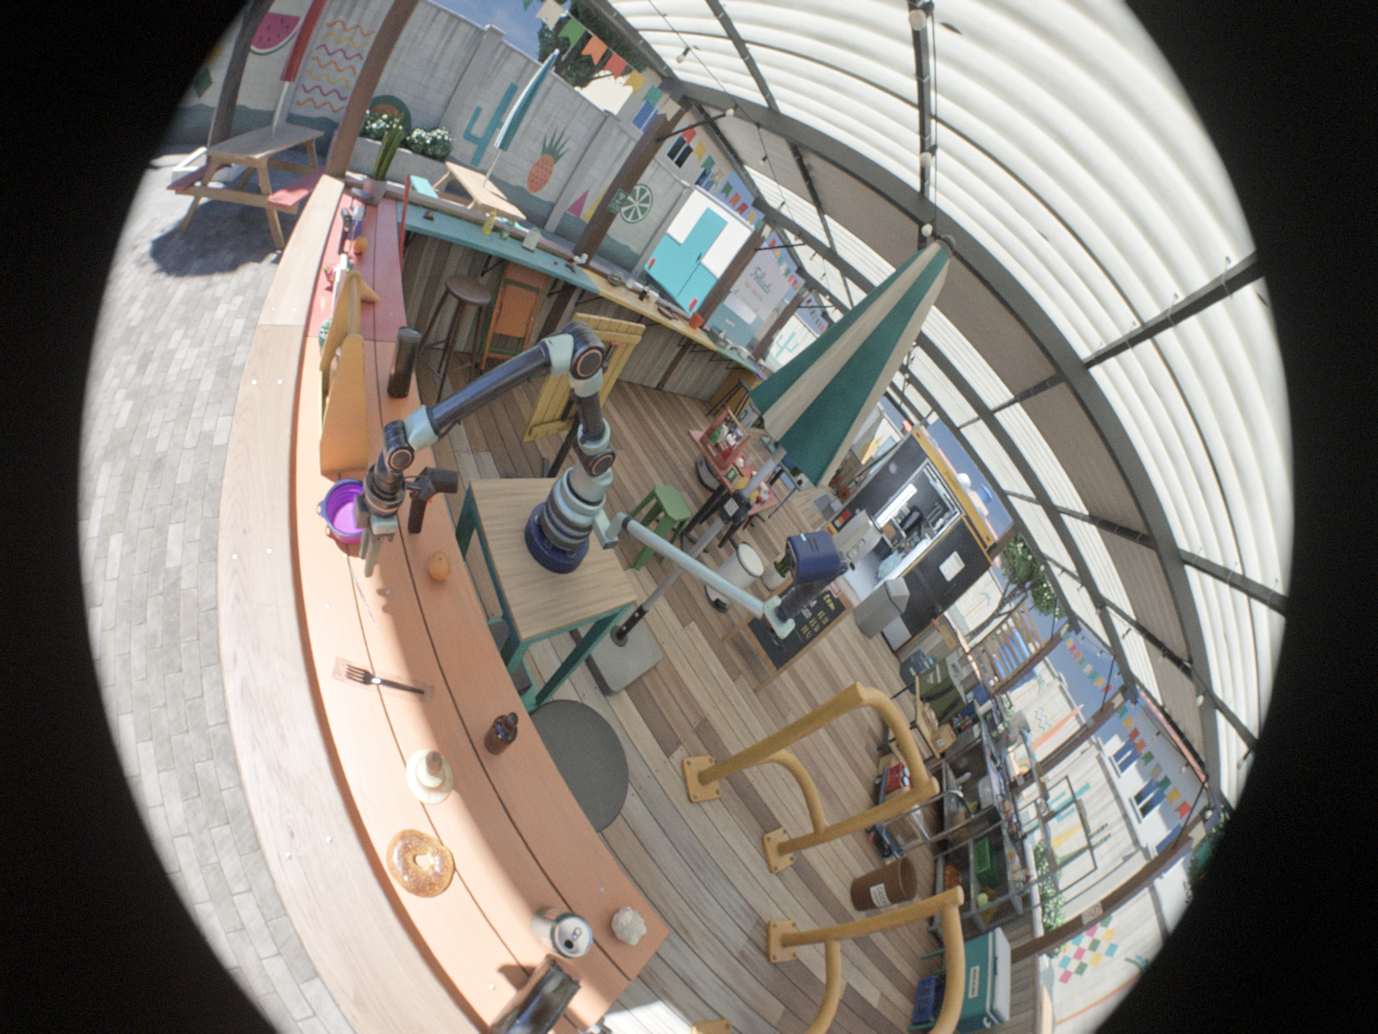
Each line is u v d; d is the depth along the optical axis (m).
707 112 2.562
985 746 2.920
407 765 0.384
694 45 1.542
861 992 1.089
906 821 2.030
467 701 0.529
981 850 1.977
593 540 1.031
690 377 5.277
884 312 1.038
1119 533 1.283
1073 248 0.697
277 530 0.356
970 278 1.669
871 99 1.081
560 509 0.800
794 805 2.006
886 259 2.633
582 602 0.871
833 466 1.280
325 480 0.515
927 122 0.887
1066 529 2.285
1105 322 0.739
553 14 1.078
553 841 0.468
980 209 1.112
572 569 0.895
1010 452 2.632
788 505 5.724
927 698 3.104
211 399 0.720
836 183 2.204
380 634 0.473
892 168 1.466
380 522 0.392
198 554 0.514
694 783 1.686
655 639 2.235
